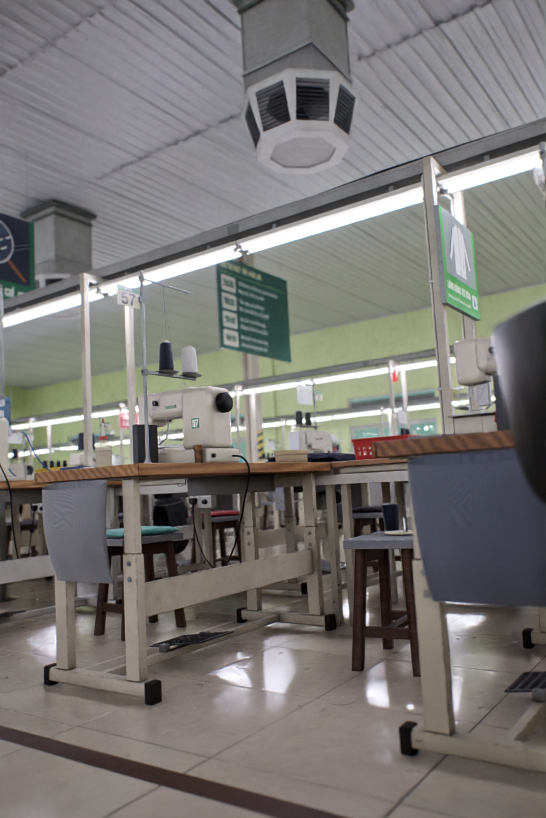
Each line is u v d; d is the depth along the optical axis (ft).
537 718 5.521
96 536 7.040
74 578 7.427
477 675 7.246
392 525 8.470
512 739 4.998
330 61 17.960
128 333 15.735
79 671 7.521
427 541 4.968
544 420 2.950
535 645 8.358
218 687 7.322
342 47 18.797
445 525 4.824
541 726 5.703
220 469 8.057
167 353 7.943
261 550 22.642
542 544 4.514
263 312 32.786
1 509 14.658
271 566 9.164
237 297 31.152
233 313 30.764
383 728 5.853
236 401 32.069
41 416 41.495
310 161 19.021
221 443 8.468
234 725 6.127
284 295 34.536
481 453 4.983
